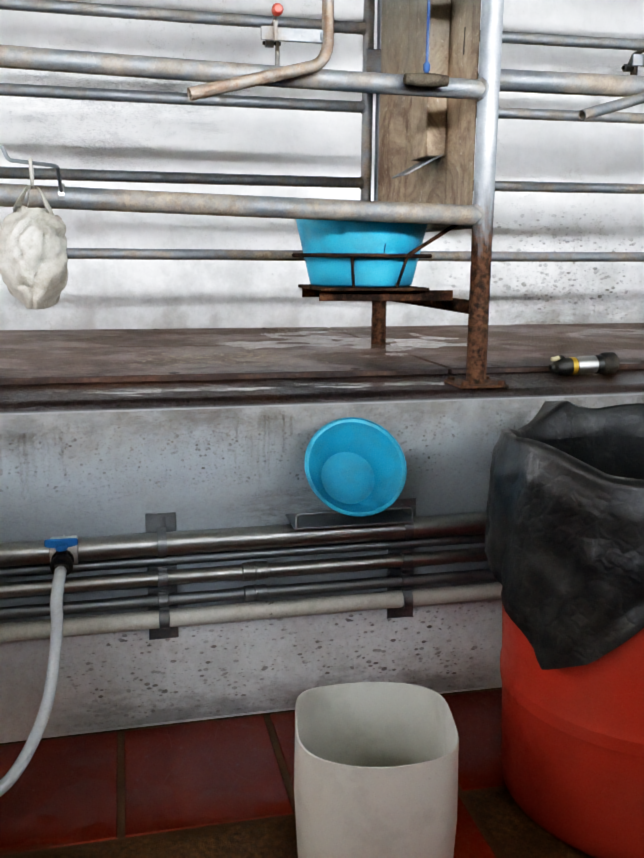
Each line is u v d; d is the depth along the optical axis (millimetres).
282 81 1818
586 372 2219
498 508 1595
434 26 2080
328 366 2242
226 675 1987
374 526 1939
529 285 3693
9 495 1803
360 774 1369
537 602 1506
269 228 3407
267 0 3247
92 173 2528
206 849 1566
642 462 1880
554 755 1561
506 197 3597
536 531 1482
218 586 1942
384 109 2617
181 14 2500
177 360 2349
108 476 1841
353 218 1907
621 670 1445
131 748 1881
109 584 1828
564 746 1540
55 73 3136
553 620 1475
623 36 3577
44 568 1818
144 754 1859
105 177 2538
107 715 1942
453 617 2089
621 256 2948
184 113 3257
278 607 1917
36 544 1787
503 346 2773
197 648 1959
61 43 3122
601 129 3632
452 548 2053
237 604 1909
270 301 3462
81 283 3291
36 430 1790
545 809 1599
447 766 1397
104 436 1823
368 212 1905
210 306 3413
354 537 1929
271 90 3311
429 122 2120
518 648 1618
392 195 2570
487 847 1576
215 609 1890
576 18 3520
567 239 3692
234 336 3061
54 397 1837
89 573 1871
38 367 2181
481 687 2143
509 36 2721
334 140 3398
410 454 1984
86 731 1938
